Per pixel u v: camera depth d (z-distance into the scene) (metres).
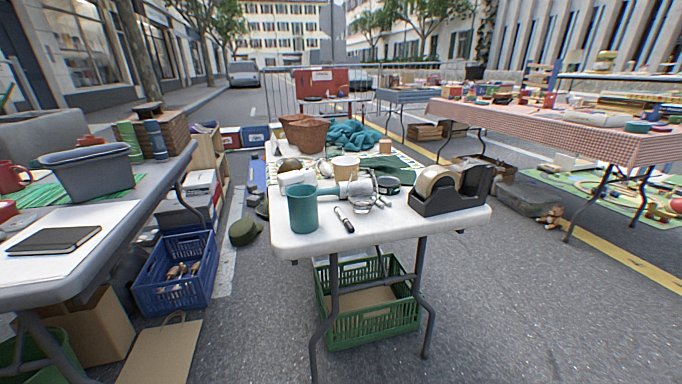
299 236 0.628
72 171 0.773
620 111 1.733
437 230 0.684
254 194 2.367
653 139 1.270
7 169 0.876
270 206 0.768
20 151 2.214
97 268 0.586
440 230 0.687
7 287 0.500
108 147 0.900
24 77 2.832
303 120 1.255
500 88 2.620
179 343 1.141
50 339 0.634
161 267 1.508
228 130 3.862
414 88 3.642
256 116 6.511
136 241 1.856
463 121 2.387
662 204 2.109
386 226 0.657
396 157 1.116
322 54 5.786
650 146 1.285
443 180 0.678
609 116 1.443
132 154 1.118
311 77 4.016
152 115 1.221
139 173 1.042
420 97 3.645
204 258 1.379
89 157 0.784
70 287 0.519
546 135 1.684
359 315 1.057
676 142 1.323
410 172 0.965
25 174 1.047
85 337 1.011
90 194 0.821
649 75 3.442
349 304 1.275
